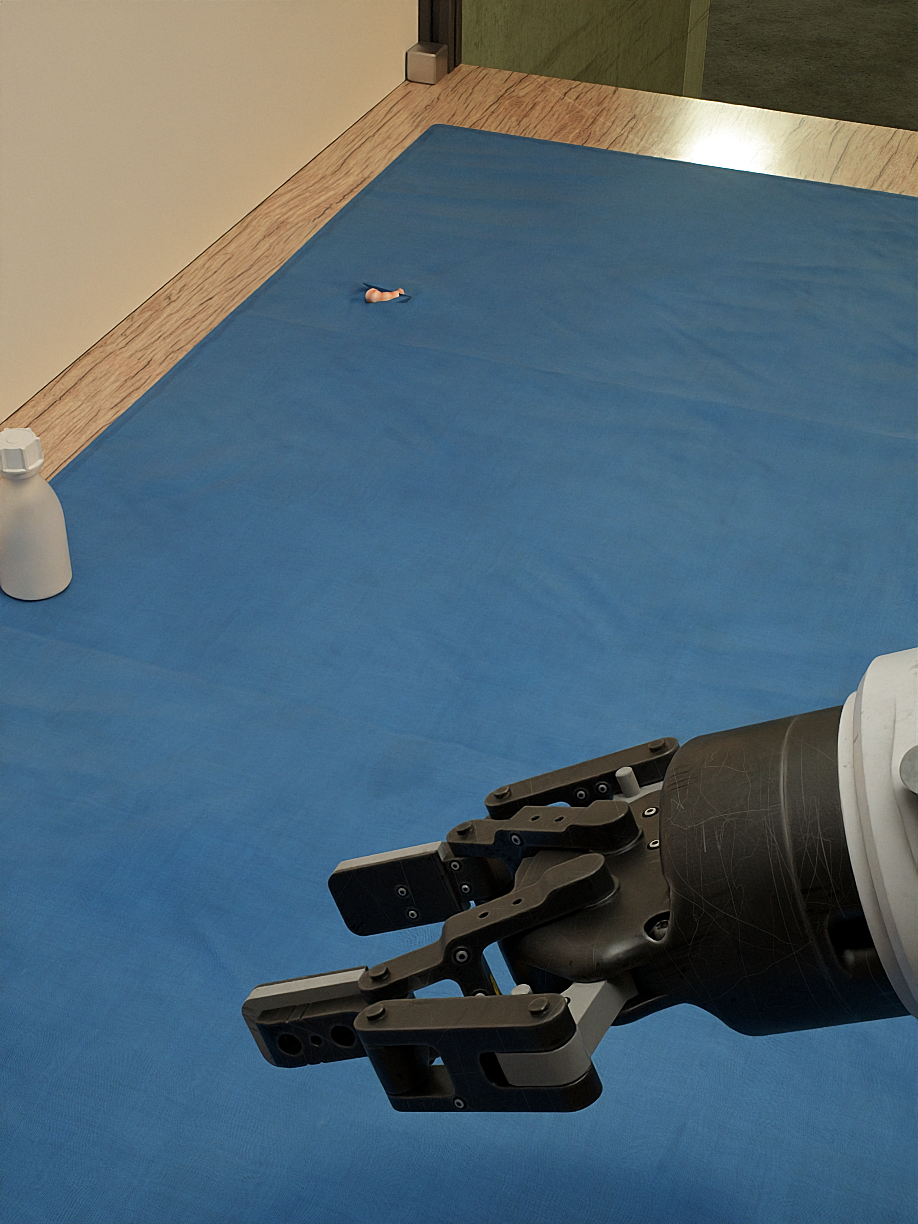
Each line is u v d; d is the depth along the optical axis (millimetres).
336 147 1483
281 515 1046
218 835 833
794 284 1292
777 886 417
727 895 422
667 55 2625
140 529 1033
